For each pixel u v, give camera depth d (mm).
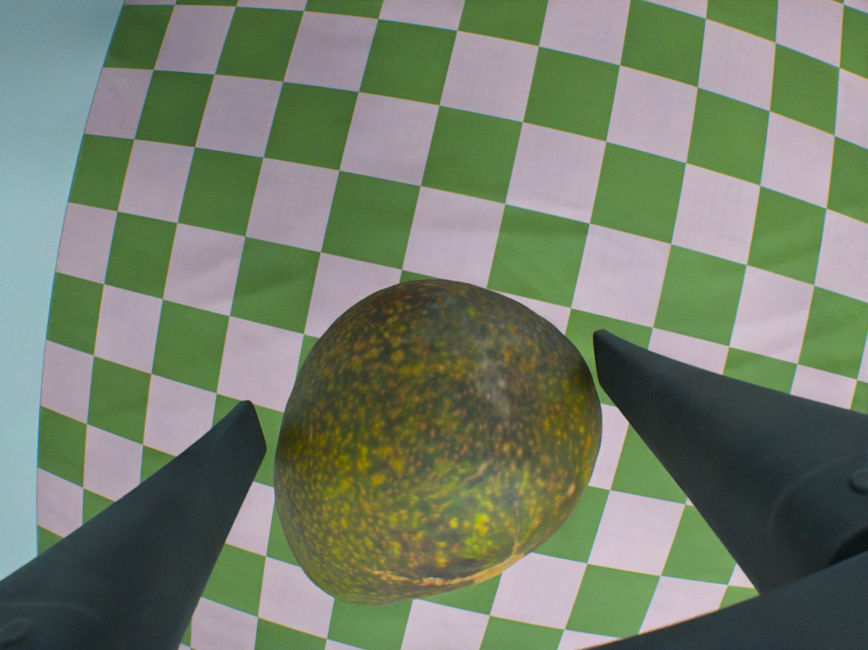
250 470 127
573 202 309
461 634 330
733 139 299
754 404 81
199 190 327
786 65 292
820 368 302
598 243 309
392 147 316
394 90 314
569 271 312
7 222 284
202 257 329
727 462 74
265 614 340
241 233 326
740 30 293
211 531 100
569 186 309
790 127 295
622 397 121
